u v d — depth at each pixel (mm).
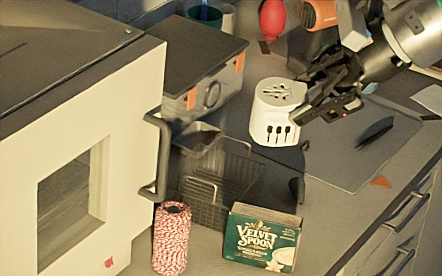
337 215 1760
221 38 2017
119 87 1312
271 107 1388
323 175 1850
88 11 1415
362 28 1303
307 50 2131
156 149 1454
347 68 1360
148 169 1456
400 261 2152
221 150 1791
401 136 1985
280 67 2170
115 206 1413
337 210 1772
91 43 1341
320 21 2061
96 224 1402
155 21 2137
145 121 1394
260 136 1430
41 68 1276
